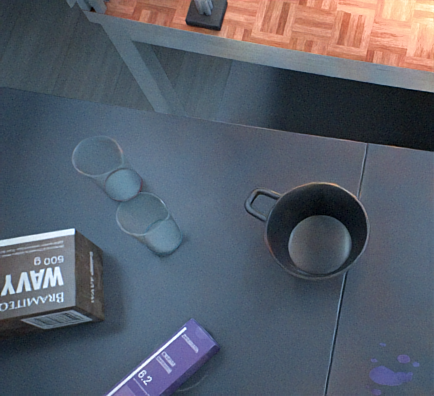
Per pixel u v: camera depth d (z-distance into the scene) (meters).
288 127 1.616
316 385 0.705
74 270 0.678
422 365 0.713
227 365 0.714
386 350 0.719
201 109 1.906
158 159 0.810
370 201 0.789
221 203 0.788
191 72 1.953
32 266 0.679
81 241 0.707
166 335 0.727
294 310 0.737
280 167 0.807
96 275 0.731
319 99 1.647
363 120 1.624
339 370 0.711
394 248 0.765
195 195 0.792
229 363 0.714
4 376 0.712
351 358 0.716
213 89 1.932
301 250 0.760
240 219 0.780
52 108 0.836
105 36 1.997
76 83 1.935
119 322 0.733
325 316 0.734
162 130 0.826
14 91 0.845
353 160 0.810
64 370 0.714
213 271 0.755
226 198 0.790
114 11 1.056
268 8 1.062
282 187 0.796
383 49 1.033
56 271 0.677
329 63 1.047
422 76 1.033
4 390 0.707
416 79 1.043
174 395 0.702
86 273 0.704
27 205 0.786
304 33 1.044
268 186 0.797
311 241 0.764
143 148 0.816
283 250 0.741
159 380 0.676
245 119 1.624
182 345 0.690
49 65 1.956
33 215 0.782
